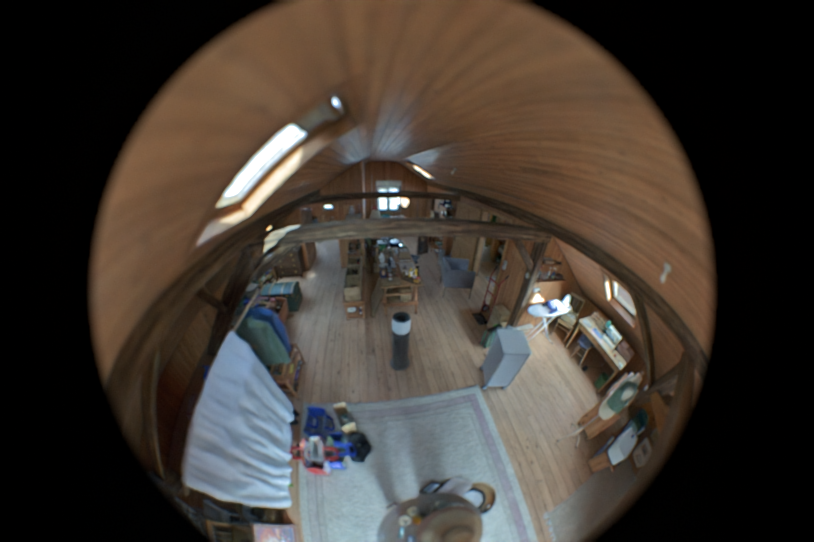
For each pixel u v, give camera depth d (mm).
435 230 2214
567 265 3107
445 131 1632
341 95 708
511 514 984
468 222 2256
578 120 454
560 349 3225
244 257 1948
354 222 2044
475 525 575
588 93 204
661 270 562
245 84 158
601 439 1375
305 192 3080
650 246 604
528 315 3628
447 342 3552
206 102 111
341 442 1786
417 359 3223
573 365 2827
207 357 2603
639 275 960
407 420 2312
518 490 1262
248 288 3757
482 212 4197
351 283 4005
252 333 1720
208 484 319
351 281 3981
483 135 1517
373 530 989
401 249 4726
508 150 1500
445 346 3470
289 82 266
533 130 924
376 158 5789
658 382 680
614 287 1963
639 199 484
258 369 1454
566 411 2076
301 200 3249
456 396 2618
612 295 2192
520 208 2885
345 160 2726
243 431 925
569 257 2755
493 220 7458
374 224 2076
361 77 442
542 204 2035
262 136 458
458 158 2770
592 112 305
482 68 373
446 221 2199
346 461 1757
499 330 2556
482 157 2121
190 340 2305
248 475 684
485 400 2527
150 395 341
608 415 1075
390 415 2369
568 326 3211
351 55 276
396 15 125
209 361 2544
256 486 687
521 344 2316
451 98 757
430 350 3392
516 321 3371
